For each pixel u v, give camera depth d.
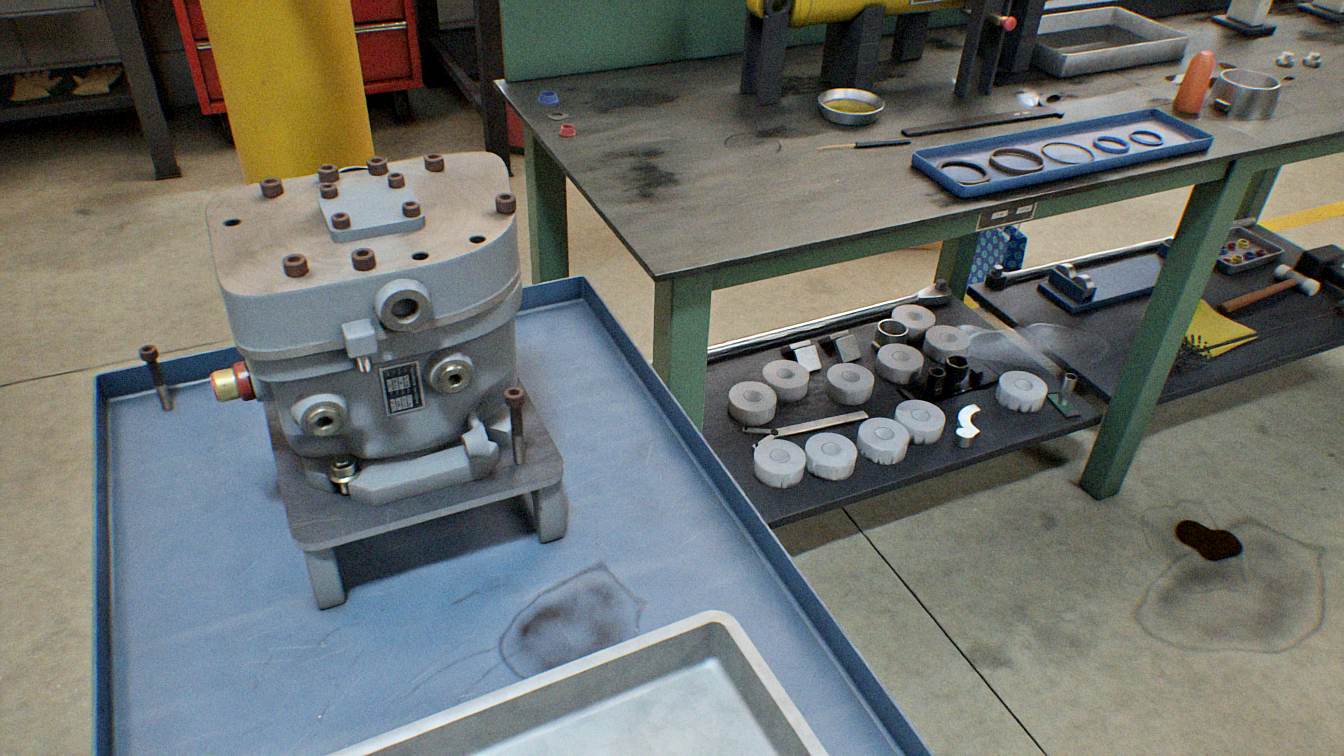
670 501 0.929
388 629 0.801
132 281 2.681
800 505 1.800
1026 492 2.132
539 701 0.713
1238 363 2.204
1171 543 2.025
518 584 0.843
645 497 0.932
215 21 1.140
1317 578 1.962
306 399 0.728
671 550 0.880
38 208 2.985
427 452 0.821
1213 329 2.289
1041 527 2.049
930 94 1.740
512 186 3.204
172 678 0.758
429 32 3.724
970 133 1.609
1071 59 1.804
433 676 0.767
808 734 0.681
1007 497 2.118
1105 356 2.209
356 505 0.797
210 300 2.620
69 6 2.814
